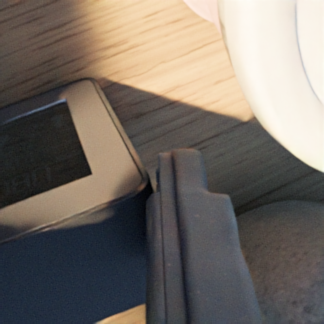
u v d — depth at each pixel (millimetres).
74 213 117
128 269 126
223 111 214
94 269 123
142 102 201
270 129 107
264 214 224
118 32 186
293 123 104
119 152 135
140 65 194
